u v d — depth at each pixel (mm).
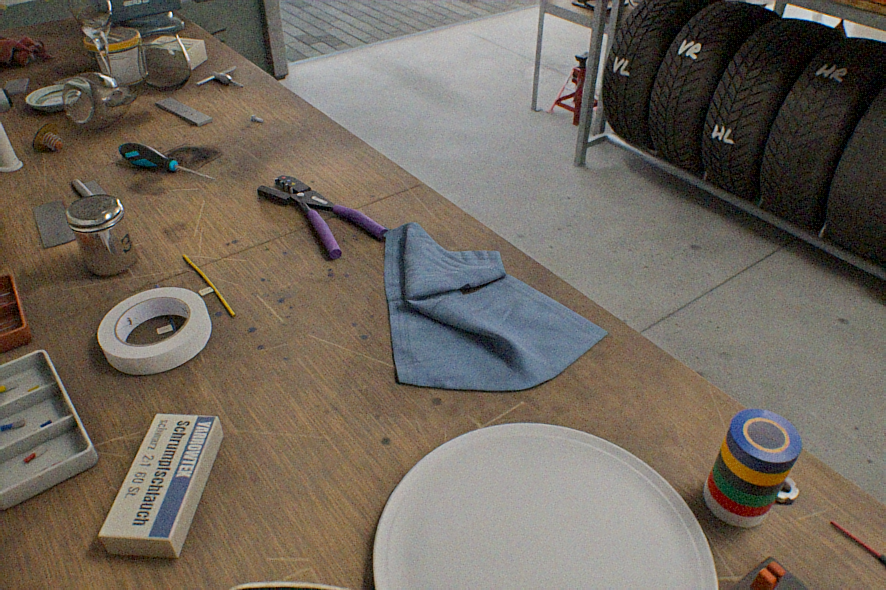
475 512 583
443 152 3039
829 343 2083
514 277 856
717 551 569
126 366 718
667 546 560
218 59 1446
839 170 2079
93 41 1287
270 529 584
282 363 740
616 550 555
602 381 721
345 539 577
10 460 632
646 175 2887
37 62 1439
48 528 582
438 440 660
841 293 2274
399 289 836
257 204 993
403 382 716
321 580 548
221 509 599
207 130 1181
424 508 588
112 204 826
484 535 566
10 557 560
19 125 1199
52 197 1008
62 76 1376
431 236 930
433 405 694
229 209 982
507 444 642
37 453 635
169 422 638
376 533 562
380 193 1017
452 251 898
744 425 559
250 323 790
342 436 663
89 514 593
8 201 999
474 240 923
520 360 722
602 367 737
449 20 4484
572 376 727
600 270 2368
